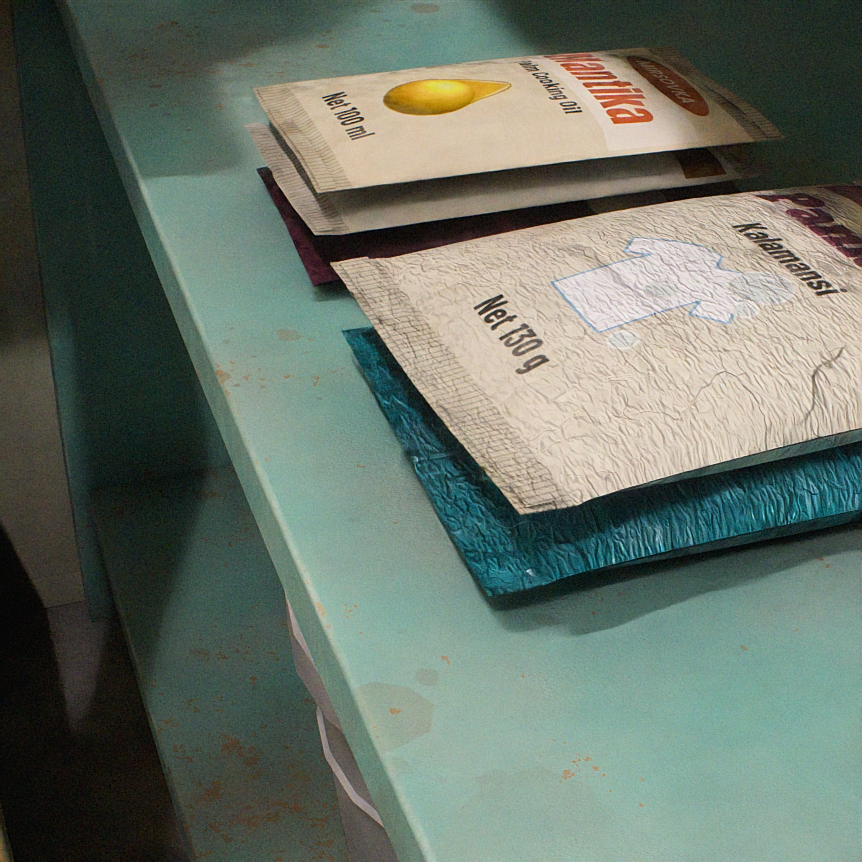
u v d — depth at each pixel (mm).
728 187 513
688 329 363
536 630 348
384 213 454
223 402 419
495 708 328
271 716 854
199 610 918
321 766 827
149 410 991
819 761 322
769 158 549
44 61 850
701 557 372
